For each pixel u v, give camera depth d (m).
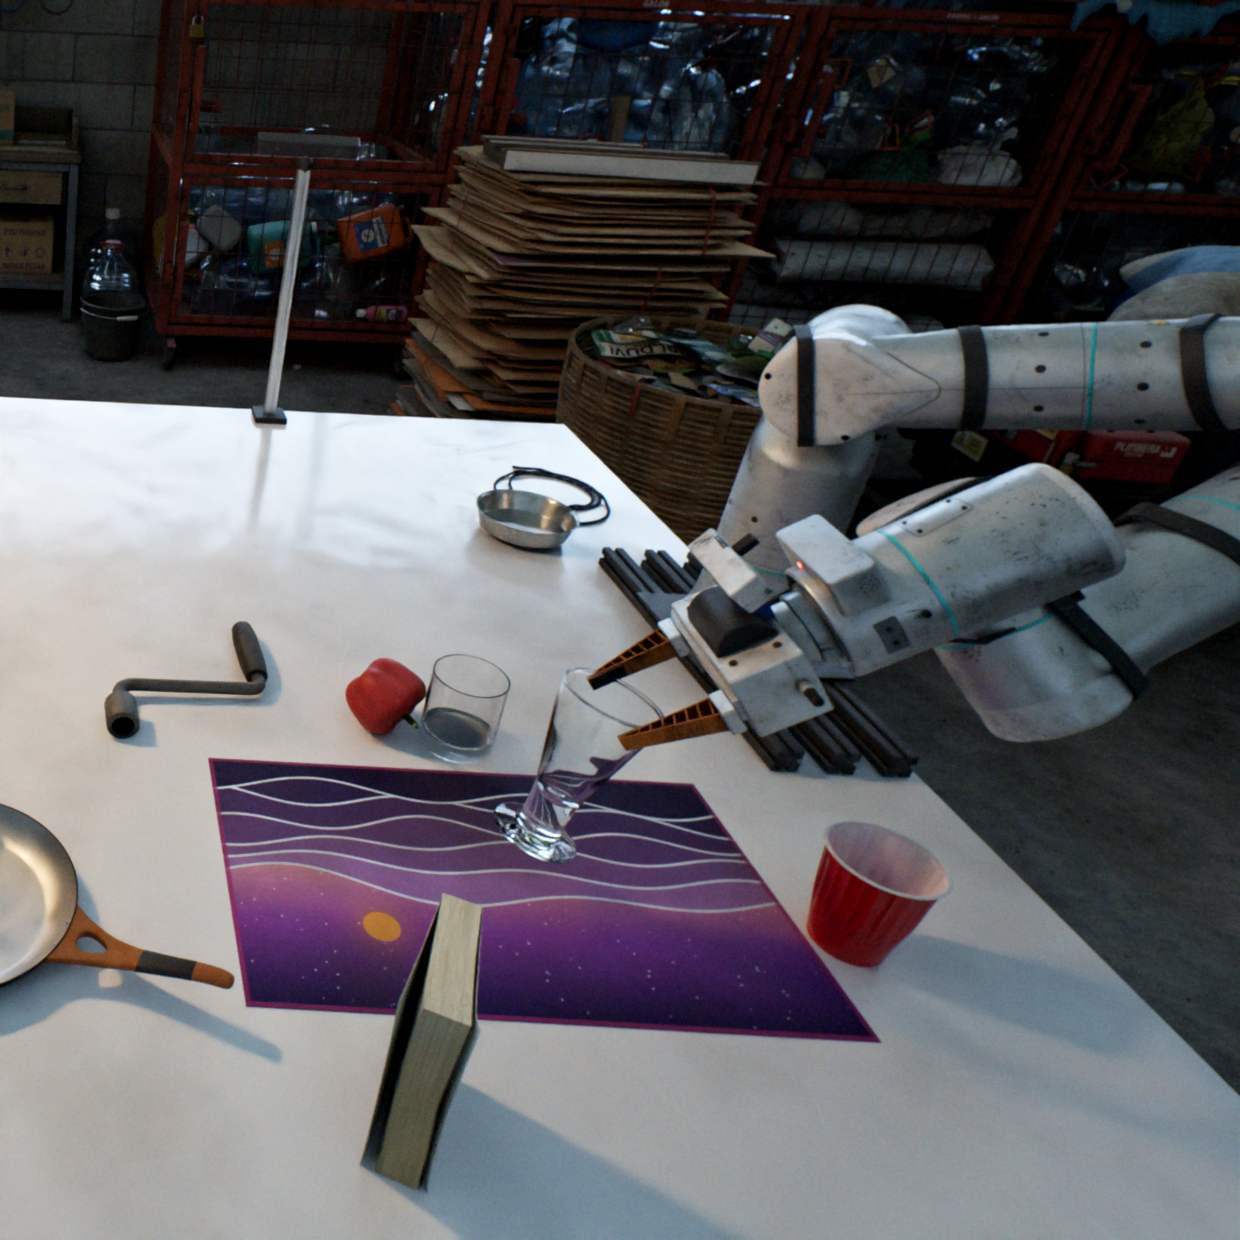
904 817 1.162
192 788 1.162
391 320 4.429
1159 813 2.316
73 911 0.972
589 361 2.693
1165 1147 0.841
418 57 5.094
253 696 1.310
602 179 2.983
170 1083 0.858
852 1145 0.833
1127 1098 0.877
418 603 1.513
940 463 3.344
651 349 2.837
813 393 1.166
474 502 1.804
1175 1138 0.848
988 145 4.215
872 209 4.300
